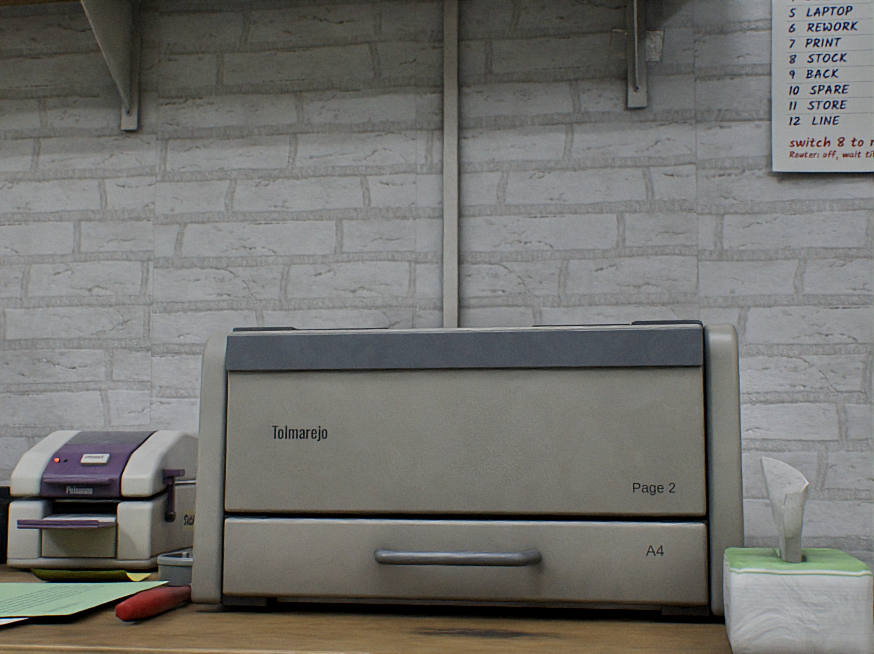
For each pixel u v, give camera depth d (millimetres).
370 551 810
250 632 737
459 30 1372
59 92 1446
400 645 687
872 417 1257
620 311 1311
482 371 812
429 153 1364
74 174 1433
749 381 1281
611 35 1343
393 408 818
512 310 1331
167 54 1428
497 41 1364
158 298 1400
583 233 1326
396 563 779
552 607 816
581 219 1328
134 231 1413
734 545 774
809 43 1303
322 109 1390
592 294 1318
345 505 816
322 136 1387
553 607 816
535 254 1333
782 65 1305
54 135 1442
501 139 1352
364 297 1360
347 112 1385
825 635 633
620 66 1338
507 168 1347
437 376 816
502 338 809
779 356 1279
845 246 1279
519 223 1339
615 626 764
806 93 1298
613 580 782
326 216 1376
